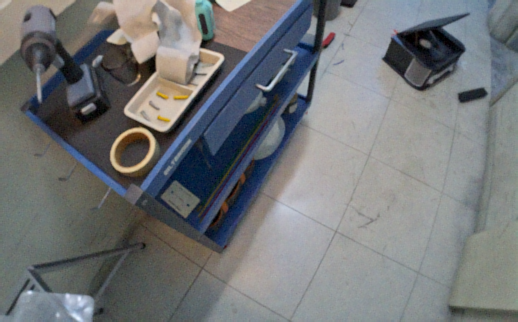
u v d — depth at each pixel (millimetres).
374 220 1175
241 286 1076
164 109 489
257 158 1179
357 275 1070
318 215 1201
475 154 1298
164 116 481
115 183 399
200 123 458
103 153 456
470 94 1456
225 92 487
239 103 555
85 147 464
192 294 1064
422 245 1105
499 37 1746
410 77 1502
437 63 1418
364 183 1259
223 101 496
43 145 603
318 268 1095
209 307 1038
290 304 1034
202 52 525
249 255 1135
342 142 1365
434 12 1916
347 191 1246
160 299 1055
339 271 1084
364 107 1462
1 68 425
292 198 1244
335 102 1483
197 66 536
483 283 820
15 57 443
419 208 1185
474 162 1276
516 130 1072
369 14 1878
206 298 1056
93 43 590
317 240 1151
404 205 1197
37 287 321
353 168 1297
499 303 688
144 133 441
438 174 1258
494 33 1750
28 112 486
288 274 1091
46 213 689
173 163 435
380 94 1502
